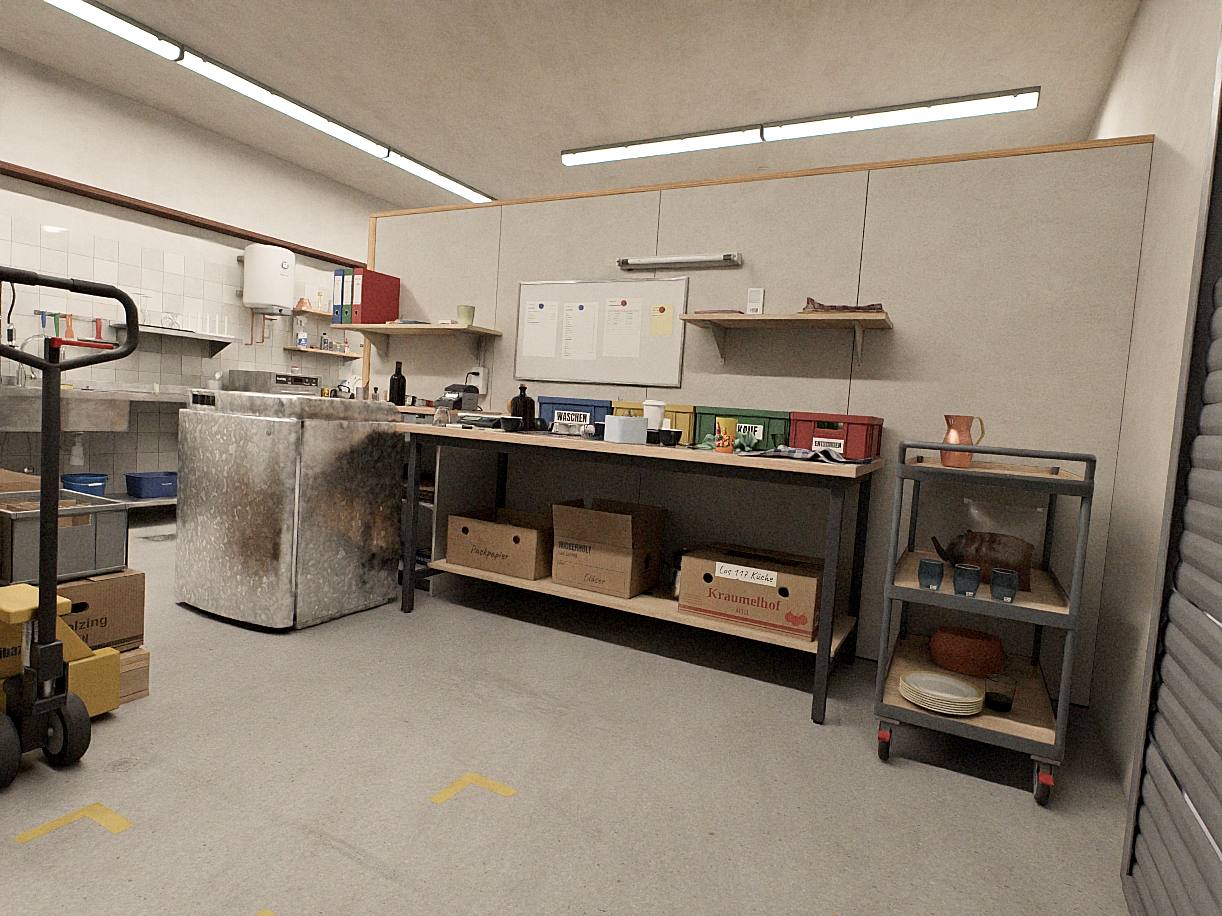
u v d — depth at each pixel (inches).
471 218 152.59
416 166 219.82
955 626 109.01
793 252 119.58
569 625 123.32
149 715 79.84
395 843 60.08
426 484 148.65
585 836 62.91
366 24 141.08
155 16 143.65
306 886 54.15
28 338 167.91
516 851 60.13
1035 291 102.90
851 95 157.07
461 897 54.12
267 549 107.25
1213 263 58.30
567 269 141.21
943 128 170.83
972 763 81.99
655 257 130.44
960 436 98.97
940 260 108.81
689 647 116.04
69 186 172.05
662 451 96.90
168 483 187.11
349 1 133.19
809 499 119.27
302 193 236.07
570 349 140.74
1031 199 102.87
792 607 98.72
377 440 121.40
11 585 69.92
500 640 113.09
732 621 103.13
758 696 97.48
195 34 149.96
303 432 107.85
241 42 152.08
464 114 182.26
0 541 75.16
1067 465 101.52
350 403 116.02
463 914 52.35
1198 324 58.86
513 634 116.46
